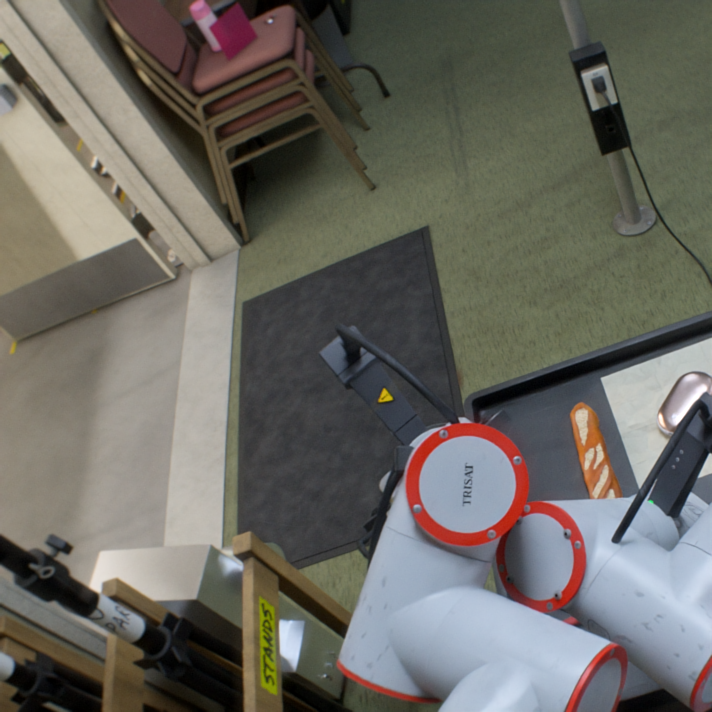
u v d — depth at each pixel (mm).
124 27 2464
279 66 2664
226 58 2722
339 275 2897
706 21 3119
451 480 534
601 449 1106
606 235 2605
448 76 3441
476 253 2743
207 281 3149
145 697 1732
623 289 2458
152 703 1748
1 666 1197
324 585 2213
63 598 1047
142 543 2508
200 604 1567
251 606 1271
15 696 1273
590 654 487
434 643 517
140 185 2856
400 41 3769
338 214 3114
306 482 2422
